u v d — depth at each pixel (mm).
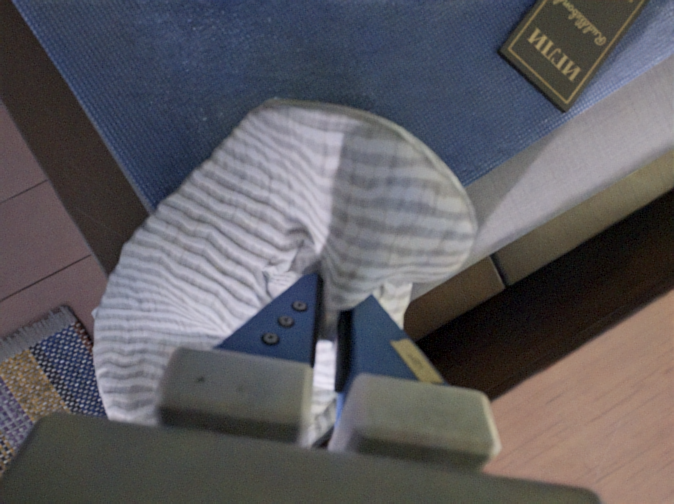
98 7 137
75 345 807
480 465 73
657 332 145
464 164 157
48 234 798
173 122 142
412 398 74
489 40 157
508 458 139
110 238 157
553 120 162
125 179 157
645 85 170
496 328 192
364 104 151
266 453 58
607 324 145
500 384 143
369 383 75
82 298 811
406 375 83
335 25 148
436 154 155
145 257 127
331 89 149
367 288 93
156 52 140
